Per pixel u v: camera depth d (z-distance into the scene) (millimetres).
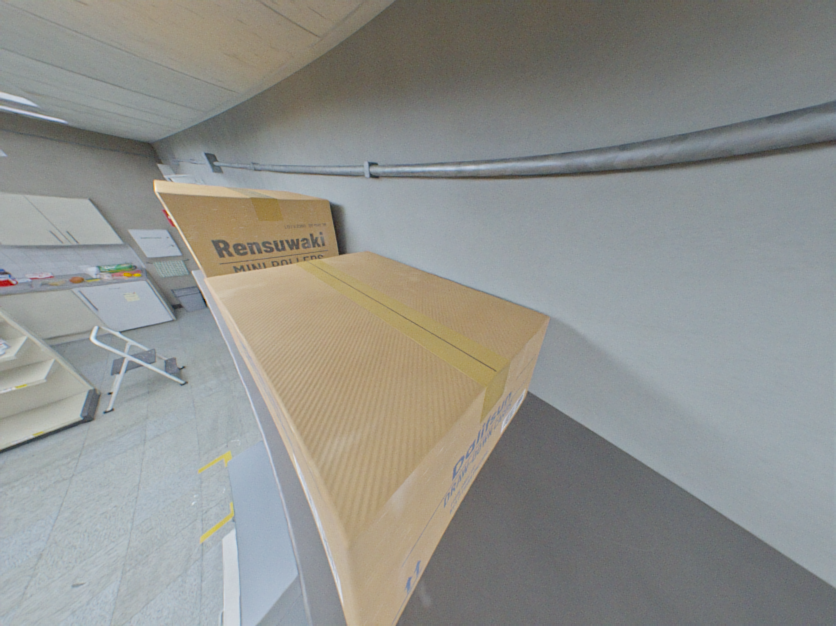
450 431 165
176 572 1961
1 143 3818
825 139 176
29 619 1931
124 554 2076
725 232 214
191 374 3534
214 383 3376
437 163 365
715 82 202
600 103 239
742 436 251
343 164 589
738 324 226
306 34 461
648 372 276
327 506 130
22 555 2172
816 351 211
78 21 630
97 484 2472
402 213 488
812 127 174
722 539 266
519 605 213
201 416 2951
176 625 1795
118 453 2677
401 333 265
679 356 255
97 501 2366
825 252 196
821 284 200
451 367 218
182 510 2232
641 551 247
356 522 123
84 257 4347
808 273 201
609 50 230
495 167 299
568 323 316
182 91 957
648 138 225
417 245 485
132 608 1877
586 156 236
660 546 252
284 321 282
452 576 221
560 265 300
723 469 269
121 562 2047
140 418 2985
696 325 240
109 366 3731
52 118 3287
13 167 3888
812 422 225
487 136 317
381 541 139
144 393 3285
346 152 563
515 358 239
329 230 662
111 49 734
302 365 217
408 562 185
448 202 394
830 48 181
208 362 3738
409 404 181
